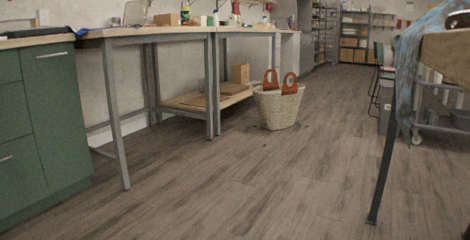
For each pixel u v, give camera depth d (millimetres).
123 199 1427
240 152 2015
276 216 1289
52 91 1207
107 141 2204
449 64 156
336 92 3961
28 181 1141
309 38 5211
